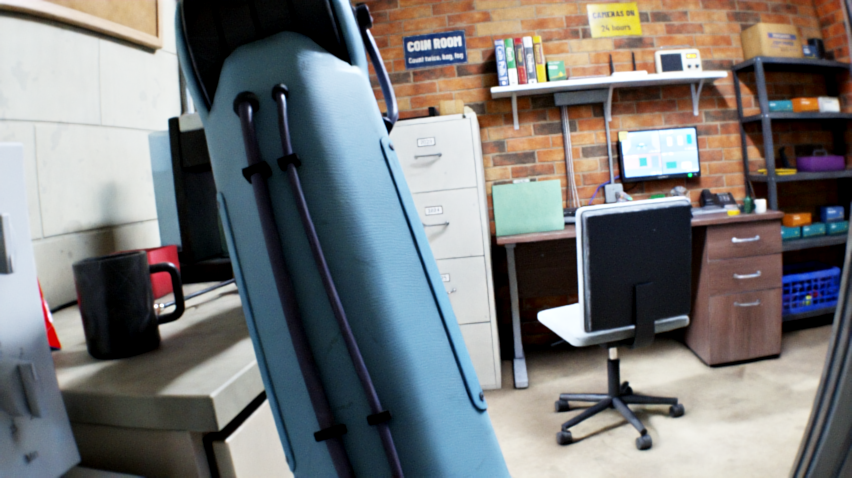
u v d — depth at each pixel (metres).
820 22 2.808
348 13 0.291
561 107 3.106
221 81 0.273
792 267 3.005
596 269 1.796
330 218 0.244
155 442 0.400
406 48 3.171
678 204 1.803
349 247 0.241
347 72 0.285
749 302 2.451
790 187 2.998
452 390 0.237
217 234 1.058
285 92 0.259
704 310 2.547
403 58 3.183
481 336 2.677
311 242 0.236
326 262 0.239
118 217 1.052
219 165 0.274
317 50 0.277
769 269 2.421
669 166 2.999
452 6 3.116
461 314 2.676
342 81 0.279
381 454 0.216
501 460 0.239
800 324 2.886
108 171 1.026
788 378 2.209
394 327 0.232
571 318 2.087
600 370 2.760
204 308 0.715
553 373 2.813
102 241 0.994
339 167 0.252
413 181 2.629
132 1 1.077
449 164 2.602
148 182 1.169
